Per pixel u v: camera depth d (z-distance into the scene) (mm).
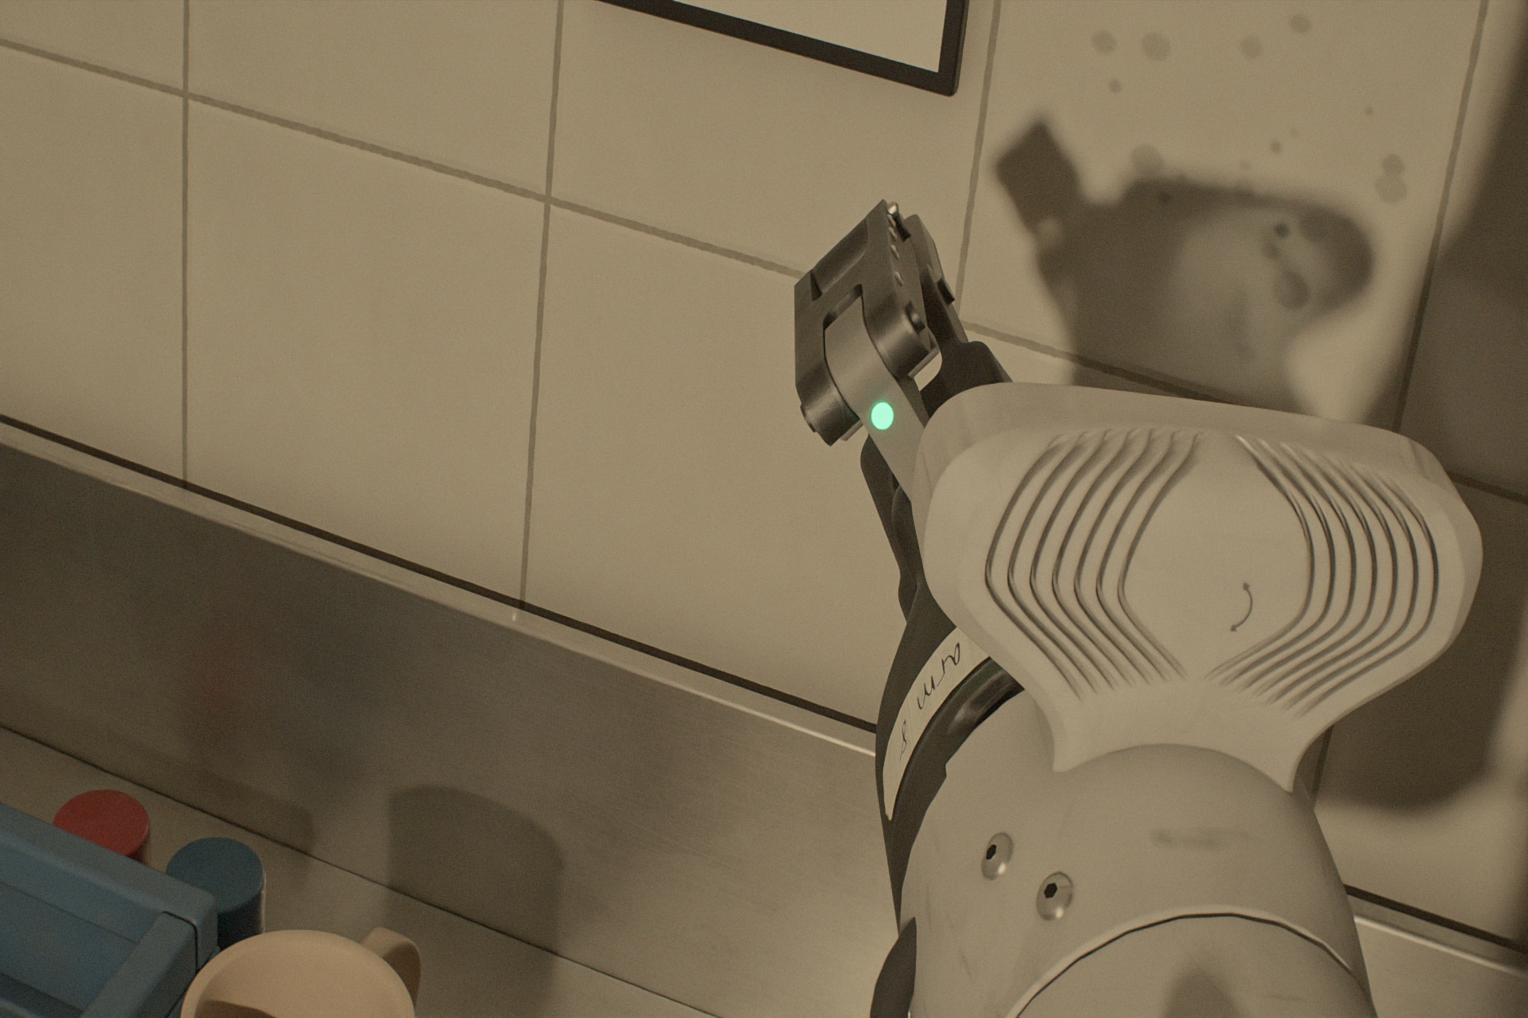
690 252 924
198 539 1026
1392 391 842
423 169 953
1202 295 855
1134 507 294
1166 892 287
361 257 979
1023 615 300
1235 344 858
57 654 1082
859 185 889
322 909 1034
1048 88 849
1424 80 798
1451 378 832
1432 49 793
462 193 951
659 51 898
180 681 1060
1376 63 802
